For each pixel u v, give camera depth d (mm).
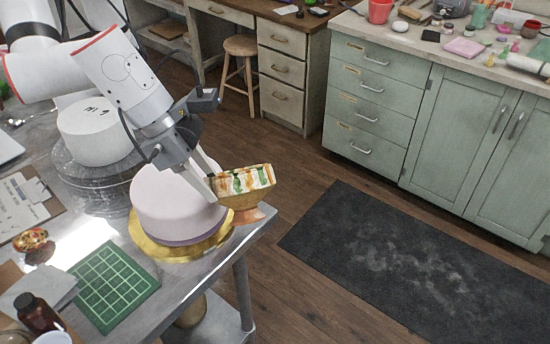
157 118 592
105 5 912
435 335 1607
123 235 876
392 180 2212
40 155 1073
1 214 915
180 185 835
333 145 2247
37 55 597
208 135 2572
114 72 547
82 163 926
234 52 2476
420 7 1877
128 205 941
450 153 1783
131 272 804
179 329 1345
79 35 3190
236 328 1348
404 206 2124
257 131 2604
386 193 2195
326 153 2443
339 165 2363
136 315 740
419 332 1616
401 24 1684
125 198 958
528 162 1575
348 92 1966
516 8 1877
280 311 1686
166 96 605
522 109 1474
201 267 817
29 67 588
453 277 1803
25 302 618
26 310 618
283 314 1676
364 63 1813
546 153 1511
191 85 3023
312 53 2150
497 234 1855
